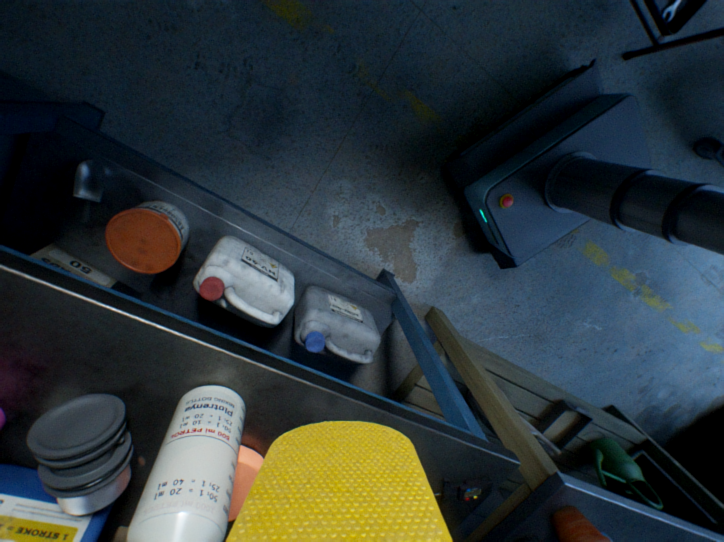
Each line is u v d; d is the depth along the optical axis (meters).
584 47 1.222
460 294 1.560
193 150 1.146
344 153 1.230
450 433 0.618
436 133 1.256
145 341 0.437
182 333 0.445
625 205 0.896
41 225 0.961
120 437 0.439
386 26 1.096
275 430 0.534
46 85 1.012
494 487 0.693
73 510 0.422
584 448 1.789
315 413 0.534
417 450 0.608
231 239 1.025
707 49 1.299
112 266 1.038
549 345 1.782
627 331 1.837
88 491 0.408
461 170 1.208
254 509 0.168
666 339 1.915
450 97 1.214
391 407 0.579
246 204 1.244
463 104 1.231
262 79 1.097
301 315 1.058
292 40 1.069
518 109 1.257
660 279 1.727
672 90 1.341
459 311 1.597
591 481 1.927
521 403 1.566
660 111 1.367
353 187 1.284
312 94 1.138
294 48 1.078
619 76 1.284
